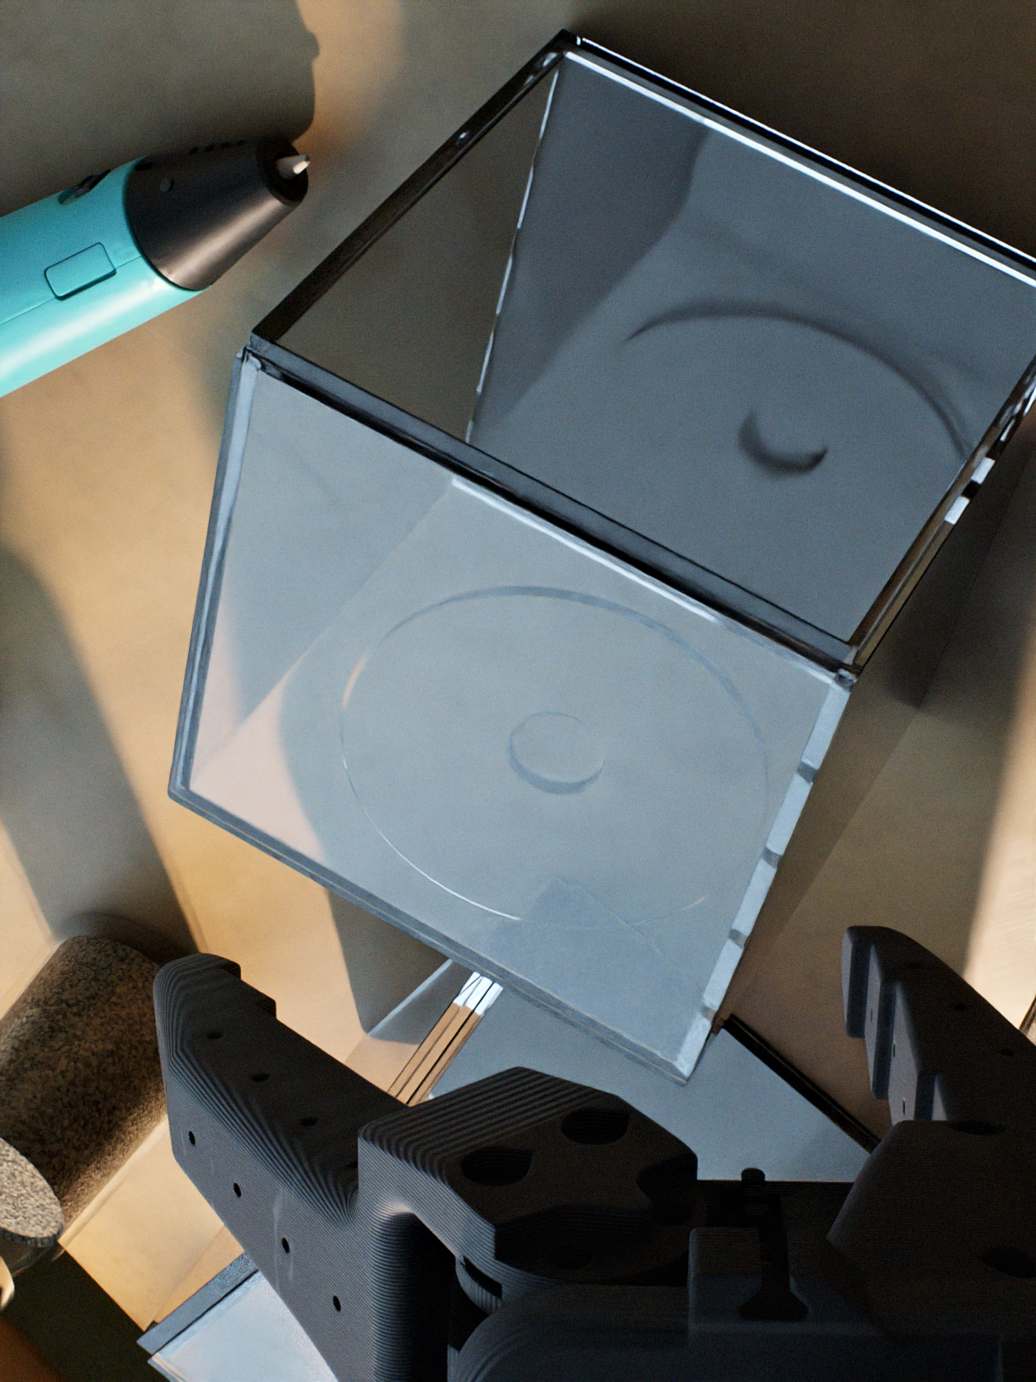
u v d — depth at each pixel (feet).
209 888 1.667
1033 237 1.117
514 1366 0.681
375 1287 0.780
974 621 1.255
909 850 1.363
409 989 1.631
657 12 1.139
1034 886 1.336
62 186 1.367
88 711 1.618
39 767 1.677
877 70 1.105
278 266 1.330
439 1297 0.785
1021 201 1.109
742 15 1.120
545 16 1.167
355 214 1.286
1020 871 1.335
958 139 1.106
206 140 1.303
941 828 1.343
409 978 1.625
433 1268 0.780
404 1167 0.745
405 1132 0.760
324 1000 1.680
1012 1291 0.684
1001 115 1.090
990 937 1.372
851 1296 0.673
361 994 1.657
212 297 1.364
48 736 1.653
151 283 1.282
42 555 1.551
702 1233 0.683
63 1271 2.334
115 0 1.276
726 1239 0.681
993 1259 0.702
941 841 1.349
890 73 1.103
